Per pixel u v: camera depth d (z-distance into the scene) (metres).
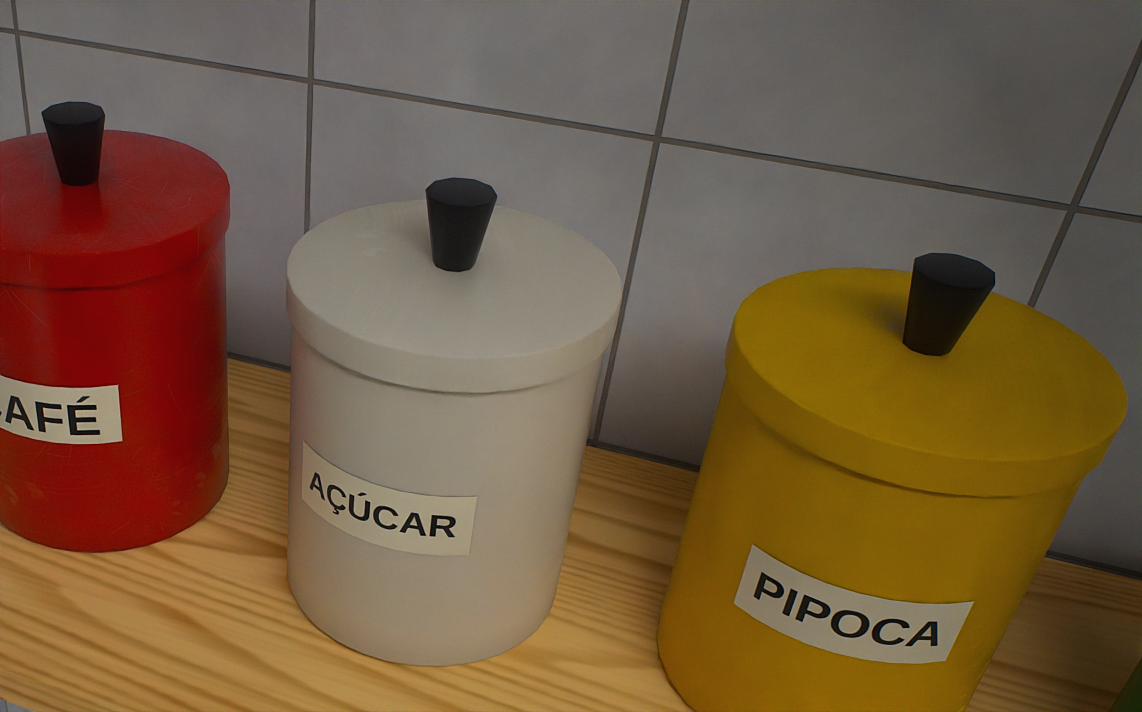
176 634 0.486
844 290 0.418
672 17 0.473
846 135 0.472
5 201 0.461
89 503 0.504
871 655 0.398
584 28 0.488
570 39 0.492
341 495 0.437
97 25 0.572
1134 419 0.489
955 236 0.477
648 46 0.482
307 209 0.583
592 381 0.423
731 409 0.404
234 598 0.503
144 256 0.442
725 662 0.433
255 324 0.633
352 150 0.557
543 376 0.395
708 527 0.426
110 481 0.498
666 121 0.496
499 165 0.534
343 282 0.416
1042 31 0.429
